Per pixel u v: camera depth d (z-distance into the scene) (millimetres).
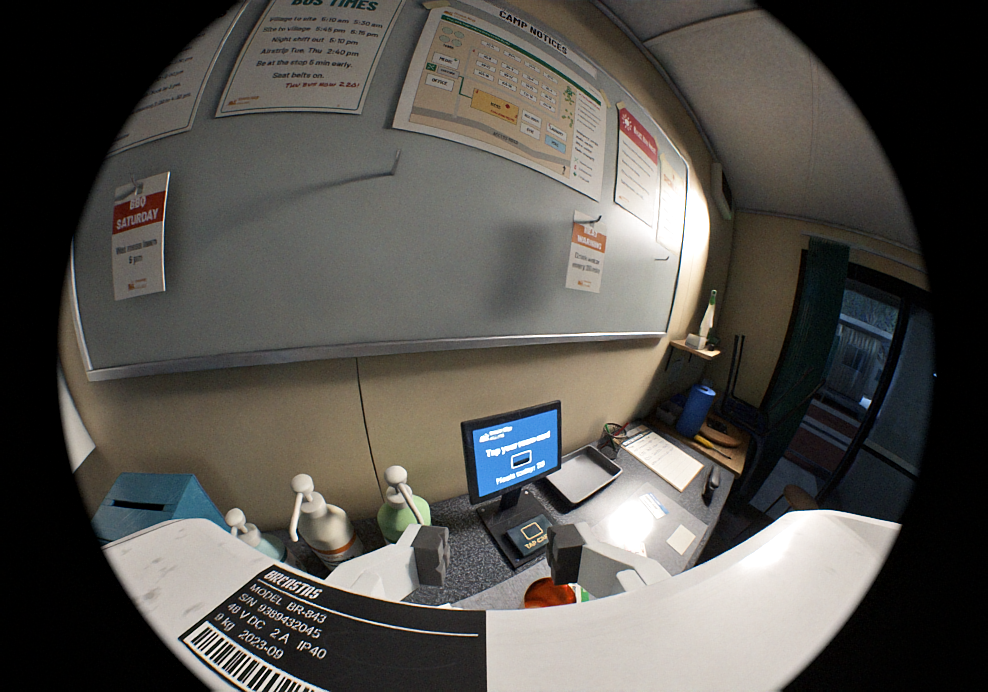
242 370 230
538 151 325
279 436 284
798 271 804
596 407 711
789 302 904
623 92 345
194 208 119
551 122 311
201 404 196
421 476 457
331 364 303
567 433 675
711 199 799
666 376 1007
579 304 496
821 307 637
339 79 147
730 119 422
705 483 547
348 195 230
